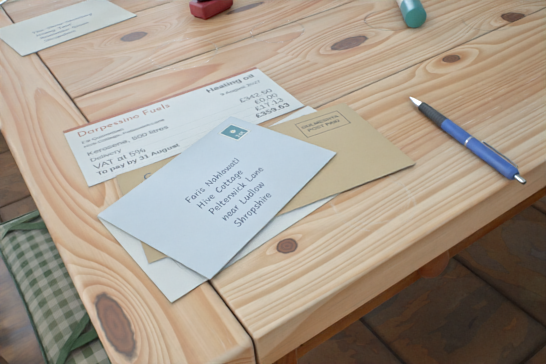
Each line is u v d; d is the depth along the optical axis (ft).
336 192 1.312
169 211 1.301
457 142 1.444
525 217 4.631
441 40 1.936
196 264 1.154
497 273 4.176
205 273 1.131
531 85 1.643
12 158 5.977
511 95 1.608
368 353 3.718
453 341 3.739
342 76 1.784
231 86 1.784
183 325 1.046
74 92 1.842
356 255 1.153
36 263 2.463
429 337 3.779
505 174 1.301
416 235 1.186
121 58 2.027
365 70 1.804
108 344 1.027
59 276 2.382
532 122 1.489
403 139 1.475
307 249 1.179
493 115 1.532
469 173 1.338
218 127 1.580
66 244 1.252
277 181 1.359
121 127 1.636
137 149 1.536
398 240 1.178
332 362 3.685
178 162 1.459
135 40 2.150
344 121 1.557
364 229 1.213
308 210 1.275
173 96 1.763
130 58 2.021
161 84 1.840
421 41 1.943
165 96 1.772
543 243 4.381
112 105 1.752
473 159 1.381
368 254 1.153
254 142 1.503
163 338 1.026
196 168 1.430
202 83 1.823
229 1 2.304
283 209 1.279
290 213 1.272
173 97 1.758
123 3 2.498
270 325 1.030
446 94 1.642
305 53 1.941
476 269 4.224
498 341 3.711
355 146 1.456
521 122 1.493
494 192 1.283
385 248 1.163
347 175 1.360
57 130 1.655
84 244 1.247
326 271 1.125
